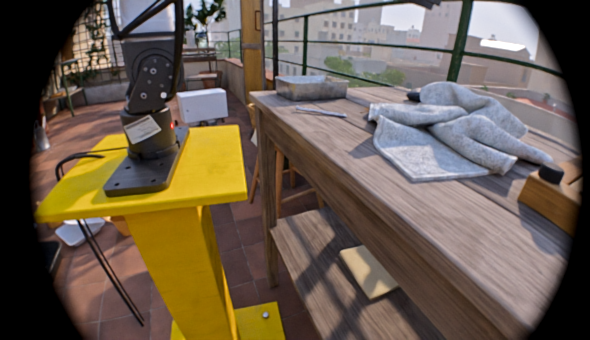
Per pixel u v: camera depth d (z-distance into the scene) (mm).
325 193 351
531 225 184
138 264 988
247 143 2233
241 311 833
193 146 358
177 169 294
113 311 784
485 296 131
